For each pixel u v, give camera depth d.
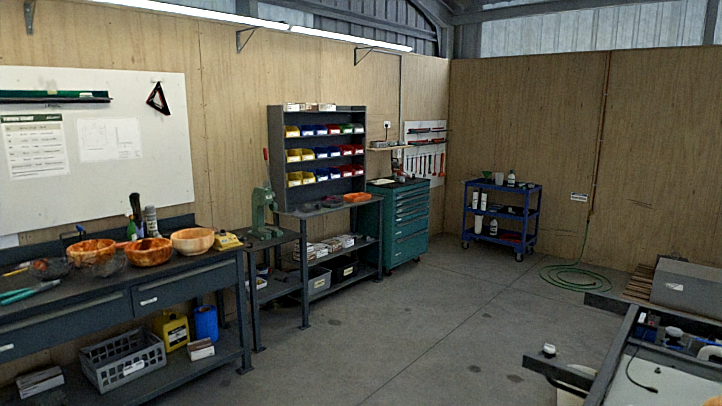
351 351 3.087
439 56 5.816
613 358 2.048
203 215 3.175
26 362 2.409
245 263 3.539
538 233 5.153
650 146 4.207
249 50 3.252
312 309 3.735
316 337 3.276
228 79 3.156
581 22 4.658
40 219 2.340
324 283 3.820
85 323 2.013
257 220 3.225
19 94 2.146
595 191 4.636
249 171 3.430
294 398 2.573
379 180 4.514
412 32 5.213
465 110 5.522
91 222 2.585
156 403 2.501
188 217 3.066
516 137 5.132
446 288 4.177
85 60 2.420
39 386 2.285
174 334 2.728
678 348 2.237
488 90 5.265
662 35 4.174
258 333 3.044
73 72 2.352
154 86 2.717
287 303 3.847
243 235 3.141
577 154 4.697
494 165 5.387
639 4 4.250
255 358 2.989
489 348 3.121
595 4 4.525
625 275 4.472
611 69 4.321
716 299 3.173
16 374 2.376
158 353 2.630
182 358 2.661
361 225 4.514
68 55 2.349
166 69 2.793
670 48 3.945
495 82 5.186
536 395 2.590
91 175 2.513
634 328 2.553
